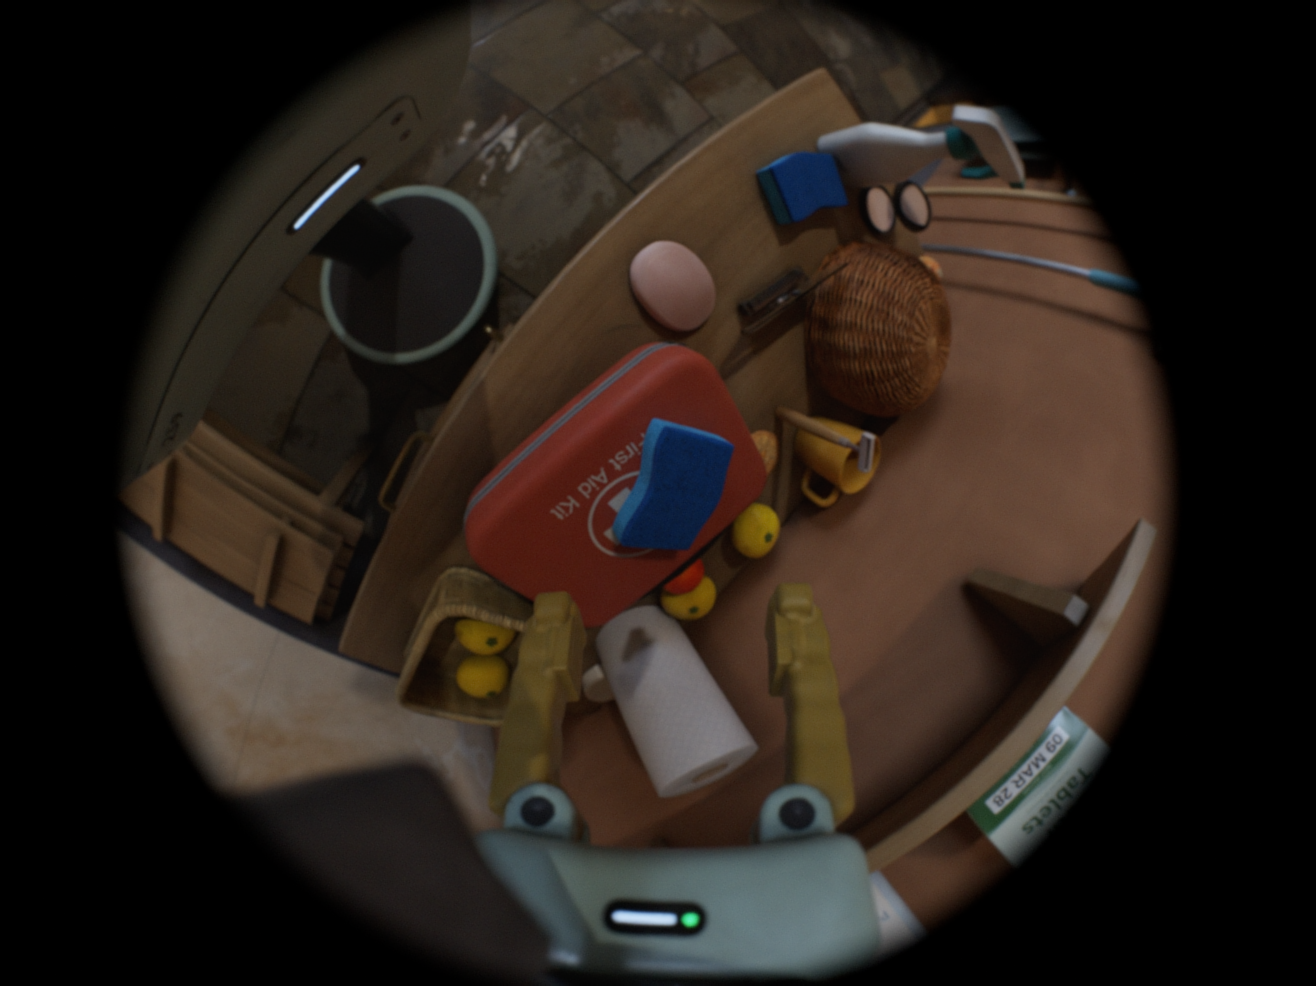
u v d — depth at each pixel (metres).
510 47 0.456
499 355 0.278
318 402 0.761
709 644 0.508
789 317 0.362
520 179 0.711
